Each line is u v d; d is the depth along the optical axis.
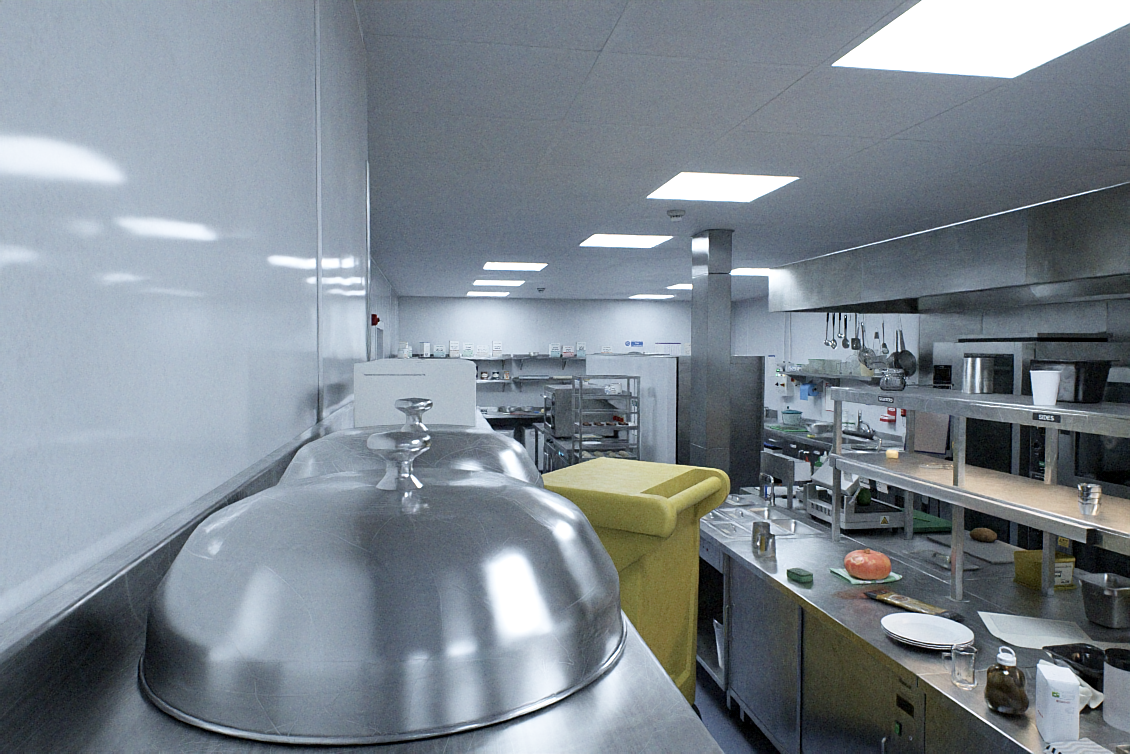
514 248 5.754
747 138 2.740
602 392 7.884
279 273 0.843
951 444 5.437
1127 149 2.891
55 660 0.307
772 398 10.599
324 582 0.301
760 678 3.346
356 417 0.993
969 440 5.344
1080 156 2.992
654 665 0.357
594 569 0.365
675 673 3.287
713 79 2.144
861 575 3.011
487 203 3.980
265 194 0.775
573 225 4.675
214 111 0.597
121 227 0.420
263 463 0.715
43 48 0.338
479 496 0.379
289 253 0.902
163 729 0.297
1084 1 1.676
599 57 1.981
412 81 2.170
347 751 0.280
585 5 1.687
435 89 2.235
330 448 0.613
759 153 2.948
